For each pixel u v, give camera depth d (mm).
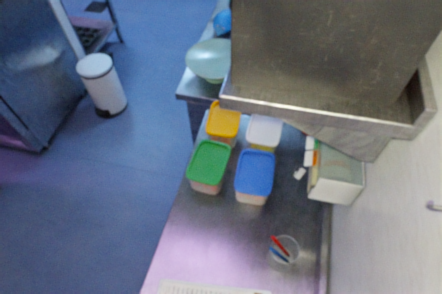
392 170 567
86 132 2379
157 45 3020
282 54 467
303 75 492
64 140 2336
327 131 617
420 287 409
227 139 1185
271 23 429
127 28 3200
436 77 472
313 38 435
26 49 1869
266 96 520
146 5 3461
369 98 505
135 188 2082
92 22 2885
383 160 620
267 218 992
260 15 422
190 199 1036
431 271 392
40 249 1845
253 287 870
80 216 1967
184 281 879
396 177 545
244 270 897
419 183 462
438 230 393
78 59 2375
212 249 935
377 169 643
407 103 505
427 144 461
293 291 862
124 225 1927
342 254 768
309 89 514
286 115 522
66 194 2062
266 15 421
